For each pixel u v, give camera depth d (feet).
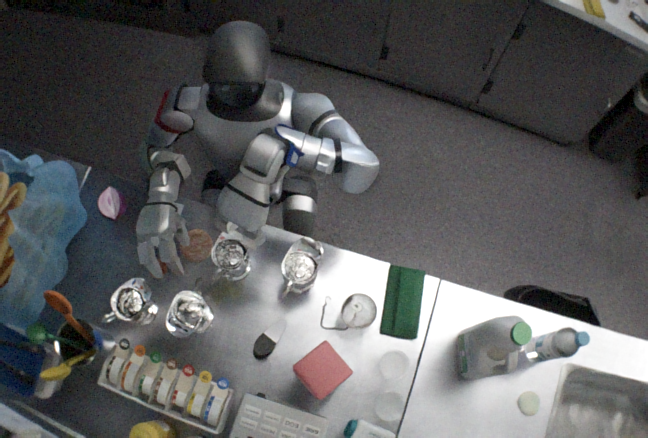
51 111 7.170
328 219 6.826
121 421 3.115
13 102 7.204
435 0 5.460
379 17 6.058
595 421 3.732
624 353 3.458
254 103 2.874
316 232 6.756
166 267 3.460
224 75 2.530
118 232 3.566
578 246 6.910
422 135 7.340
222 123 3.119
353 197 6.951
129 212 3.623
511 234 6.908
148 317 3.354
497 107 6.965
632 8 4.807
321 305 3.485
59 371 2.619
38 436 2.199
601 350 3.462
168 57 7.582
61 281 3.411
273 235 3.631
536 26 5.235
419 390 3.321
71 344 2.987
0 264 3.188
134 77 7.431
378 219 6.866
